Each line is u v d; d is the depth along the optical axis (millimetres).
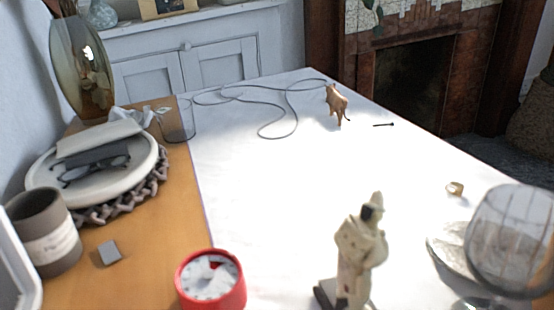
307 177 610
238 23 1555
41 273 491
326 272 427
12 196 714
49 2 864
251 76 1670
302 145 712
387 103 2145
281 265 449
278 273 439
